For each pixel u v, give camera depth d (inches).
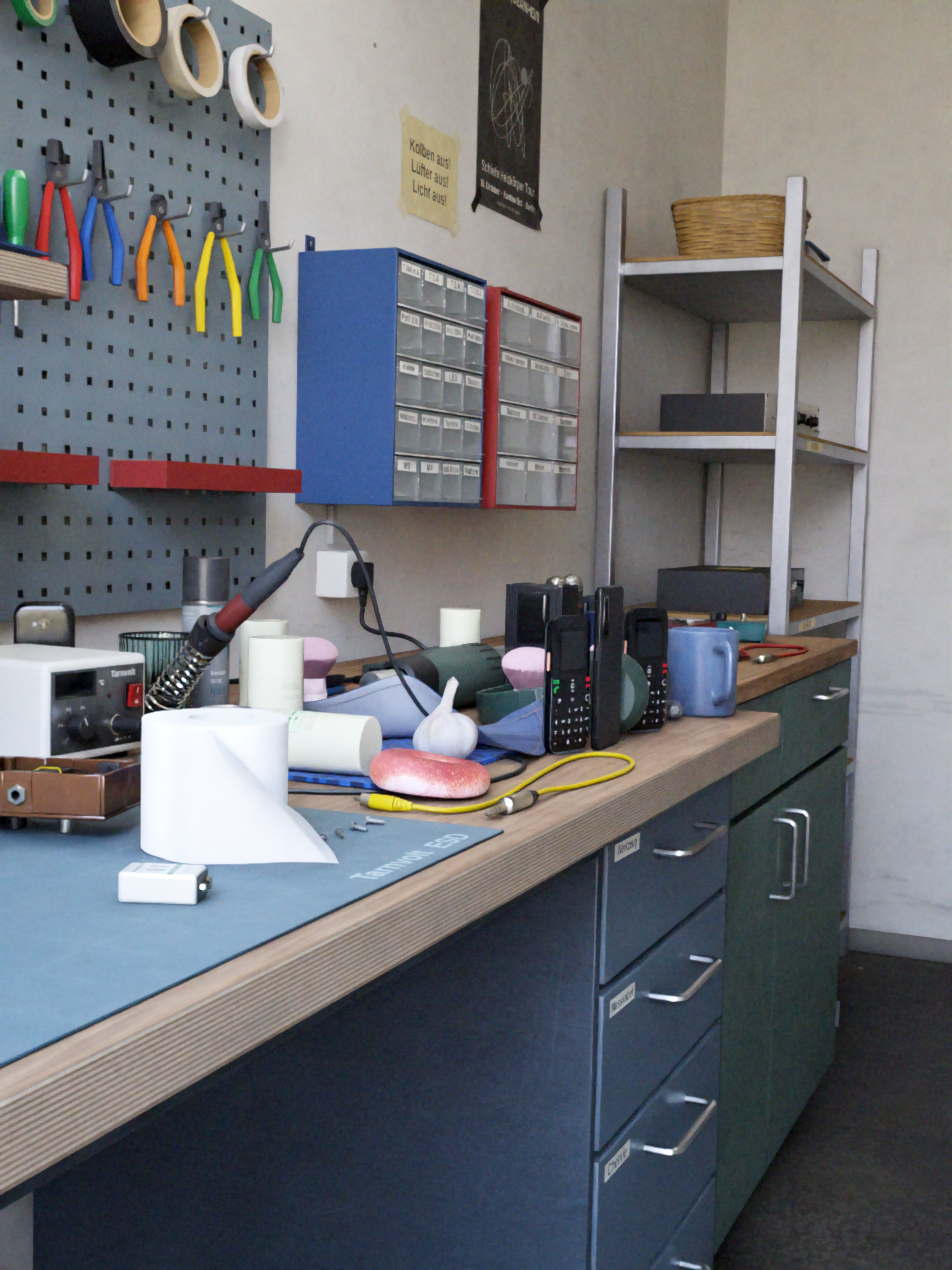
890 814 160.81
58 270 45.96
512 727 63.10
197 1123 62.76
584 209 125.98
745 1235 98.08
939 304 155.70
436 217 100.72
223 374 77.49
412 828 43.56
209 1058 28.85
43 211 63.56
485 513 110.84
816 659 103.77
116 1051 26.19
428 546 102.45
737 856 88.02
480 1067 57.66
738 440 127.75
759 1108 96.85
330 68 87.33
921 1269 94.29
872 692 160.72
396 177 95.40
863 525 157.09
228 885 36.53
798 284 123.65
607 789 51.05
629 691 61.83
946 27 153.81
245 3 79.13
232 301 76.51
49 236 64.99
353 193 90.53
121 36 64.59
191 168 74.05
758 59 161.13
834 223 159.19
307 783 50.81
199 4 73.96
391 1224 59.56
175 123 72.69
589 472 130.56
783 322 124.29
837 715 114.12
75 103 66.08
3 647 56.17
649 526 146.82
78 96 66.23
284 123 83.17
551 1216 56.92
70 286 65.20
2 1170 23.70
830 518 161.25
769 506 163.64
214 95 75.49
